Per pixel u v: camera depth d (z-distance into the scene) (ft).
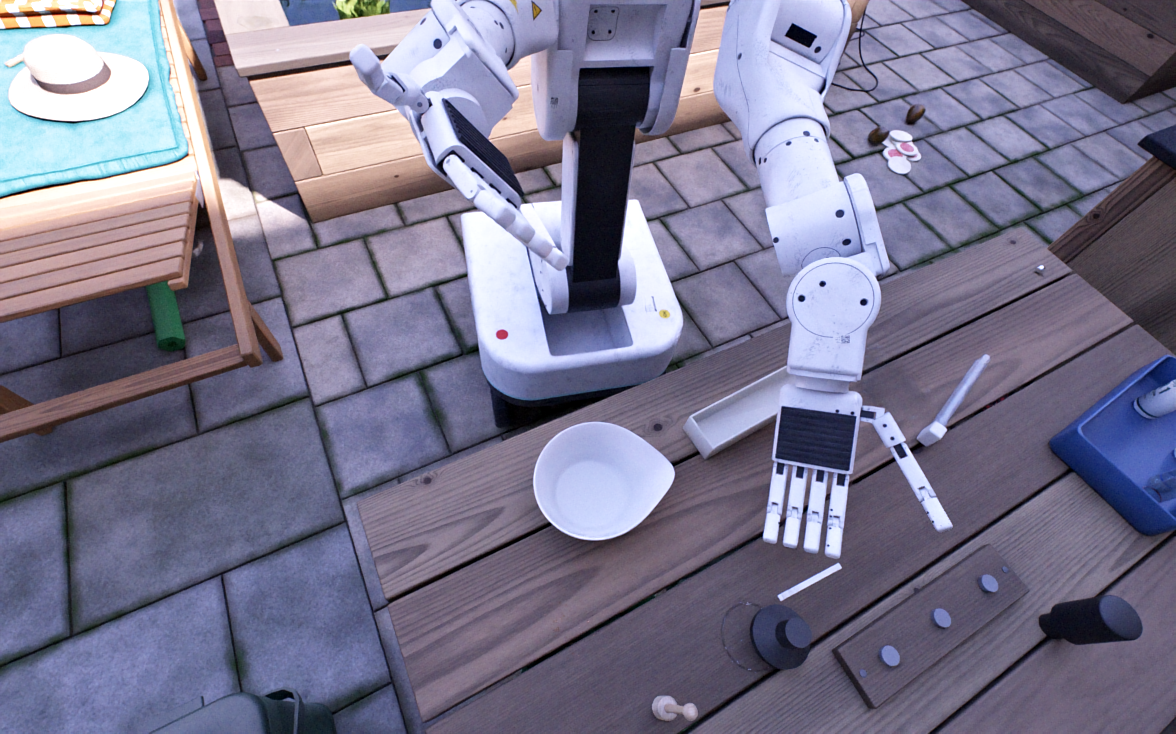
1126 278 3.366
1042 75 9.800
